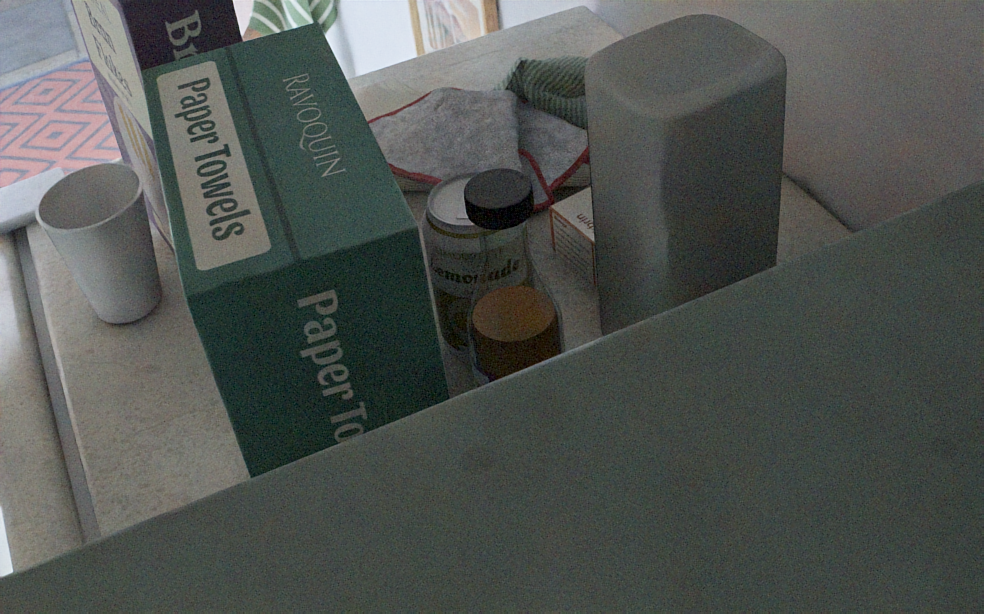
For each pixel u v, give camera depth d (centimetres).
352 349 58.0
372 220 55.4
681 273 62.3
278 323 55.5
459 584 38.7
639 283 64.0
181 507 42.4
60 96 475.8
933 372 43.3
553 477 41.7
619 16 112.3
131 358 84.5
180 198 58.4
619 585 38.0
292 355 57.0
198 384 81.8
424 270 56.5
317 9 217.5
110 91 87.0
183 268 54.2
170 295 89.4
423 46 173.4
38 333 90.2
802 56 86.0
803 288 47.5
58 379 86.0
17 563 72.0
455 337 78.3
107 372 83.7
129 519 73.3
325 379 58.6
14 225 97.7
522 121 97.4
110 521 73.3
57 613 39.1
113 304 85.5
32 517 74.6
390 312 57.3
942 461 40.2
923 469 40.0
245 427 58.8
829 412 42.5
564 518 40.3
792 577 37.4
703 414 43.1
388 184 57.4
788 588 37.1
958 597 36.0
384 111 103.0
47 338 89.6
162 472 76.0
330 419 60.3
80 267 82.7
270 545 40.6
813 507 39.4
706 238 61.4
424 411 44.7
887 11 74.5
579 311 83.4
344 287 55.5
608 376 45.0
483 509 40.9
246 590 39.3
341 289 55.5
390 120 101.3
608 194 62.7
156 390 81.8
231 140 61.9
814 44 83.9
